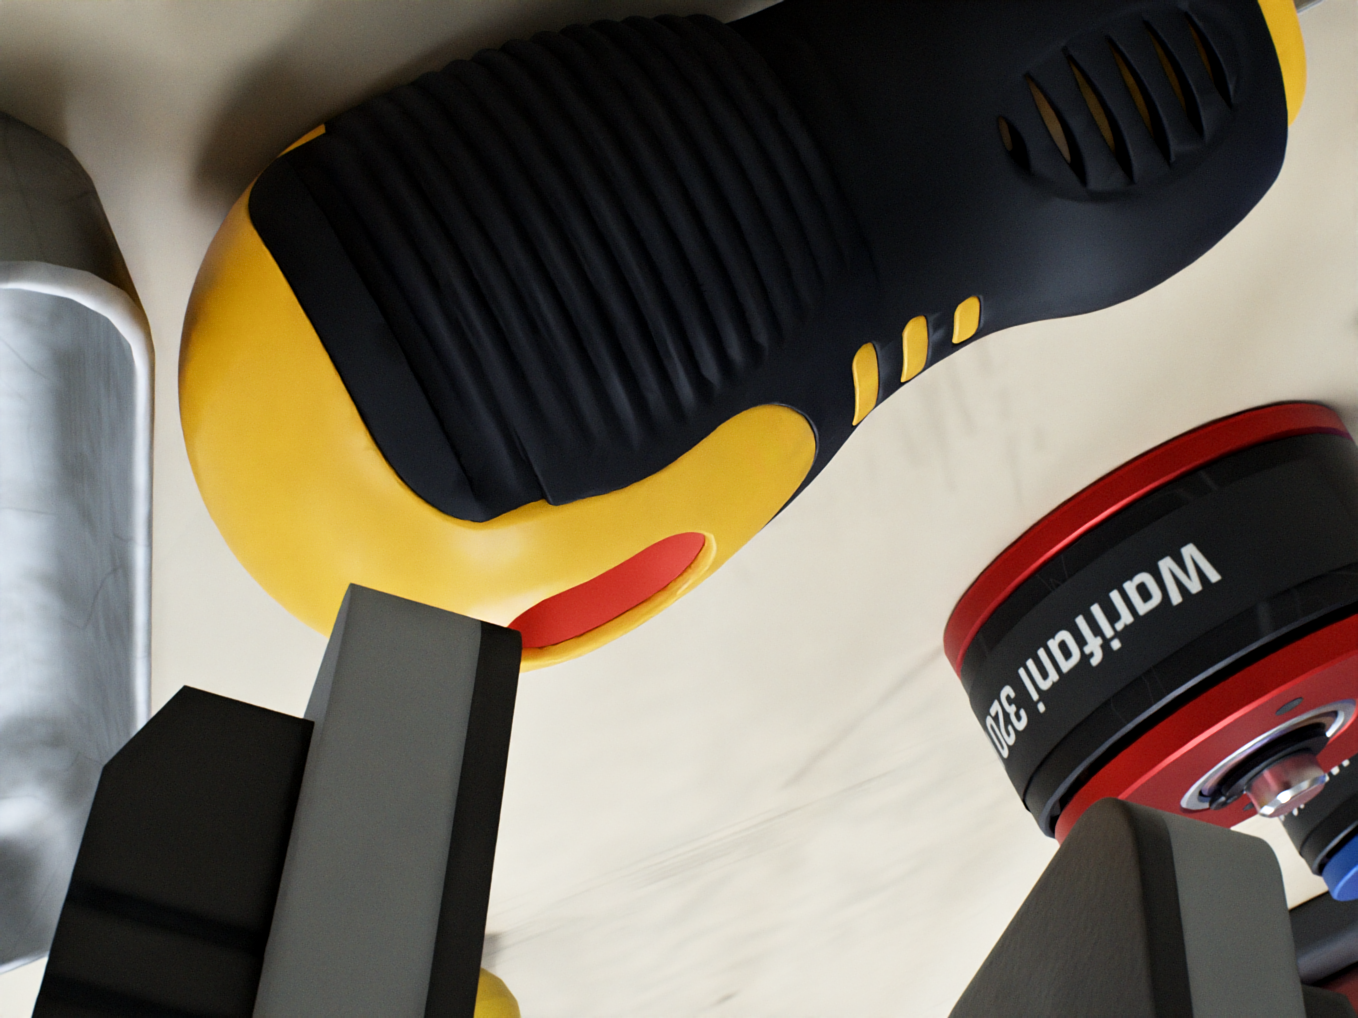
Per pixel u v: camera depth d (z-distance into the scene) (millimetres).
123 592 146
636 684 230
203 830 85
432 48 136
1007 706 245
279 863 85
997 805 324
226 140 135
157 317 146
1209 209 135
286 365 122
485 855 83
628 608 133
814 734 265
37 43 121
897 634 250
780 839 293
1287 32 136
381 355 120
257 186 129
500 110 123
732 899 306
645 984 323
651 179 121
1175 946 90
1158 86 130
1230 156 133
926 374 200
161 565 172
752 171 123
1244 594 229
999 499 231
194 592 177
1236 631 229
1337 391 248
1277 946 92
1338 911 500
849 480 212
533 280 119
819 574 227
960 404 208
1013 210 131
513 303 119
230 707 89
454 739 86
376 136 124
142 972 79
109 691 164
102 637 159
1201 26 131
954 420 211
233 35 127
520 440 120
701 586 217
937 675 267
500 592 124
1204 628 229
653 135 122
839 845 307
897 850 321
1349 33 182
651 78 125
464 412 120
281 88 133
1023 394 213
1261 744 241
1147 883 92
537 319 120
